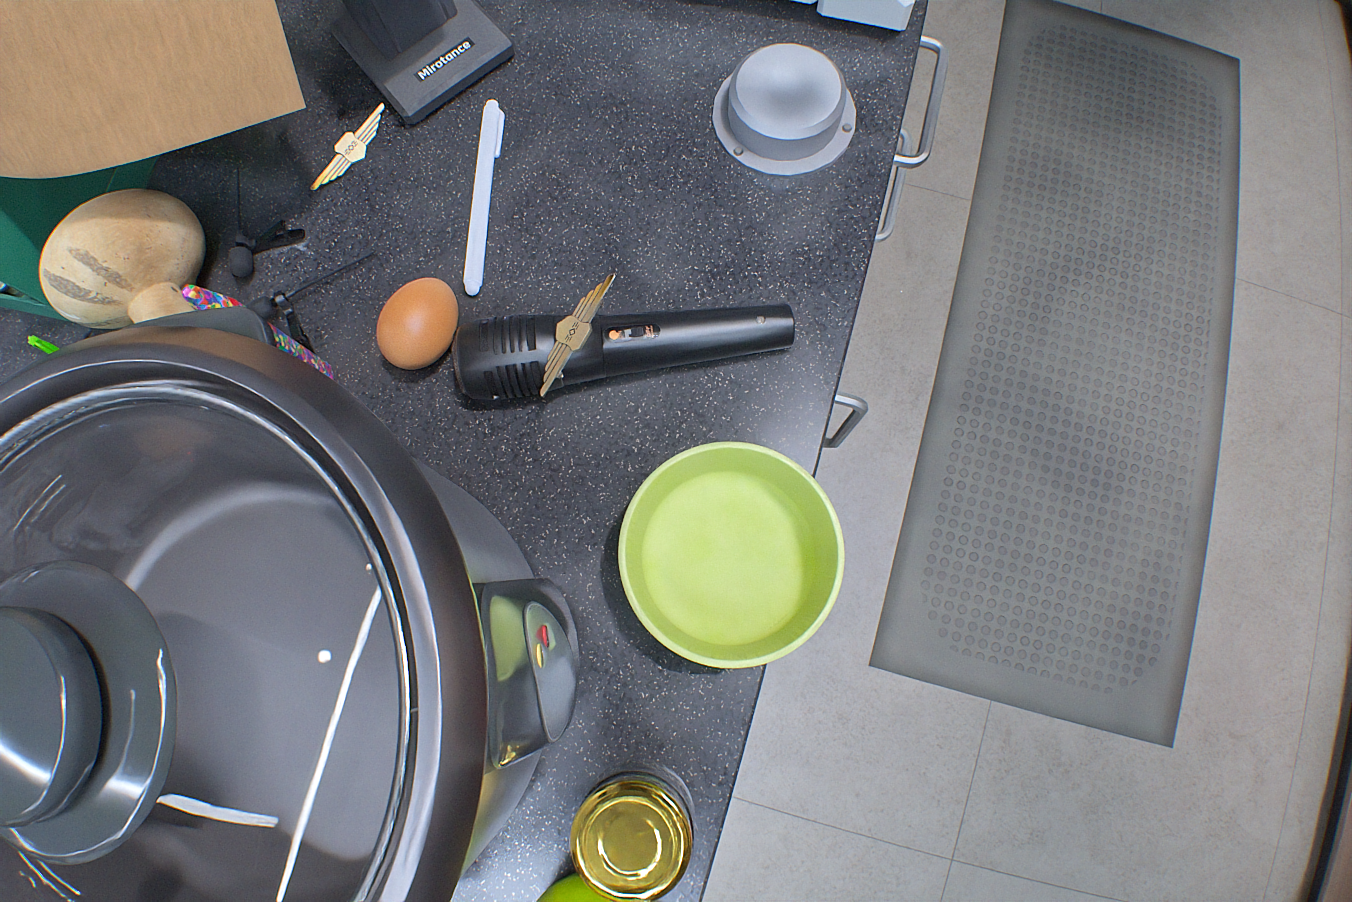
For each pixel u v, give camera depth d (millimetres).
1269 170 1392
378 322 408
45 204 405
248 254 446
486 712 222
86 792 194
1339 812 1103
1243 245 1361
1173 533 1251
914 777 1200
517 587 285
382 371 440
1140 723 1188
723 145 455
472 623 226
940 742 1209
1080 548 1257
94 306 387
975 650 1233
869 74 464
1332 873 1020
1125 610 1229
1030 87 1455
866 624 1257
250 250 458
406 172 468
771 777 1214
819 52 438
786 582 393
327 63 493
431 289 410
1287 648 1197
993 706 1215
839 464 1318
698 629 387
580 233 451
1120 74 1452
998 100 1452
